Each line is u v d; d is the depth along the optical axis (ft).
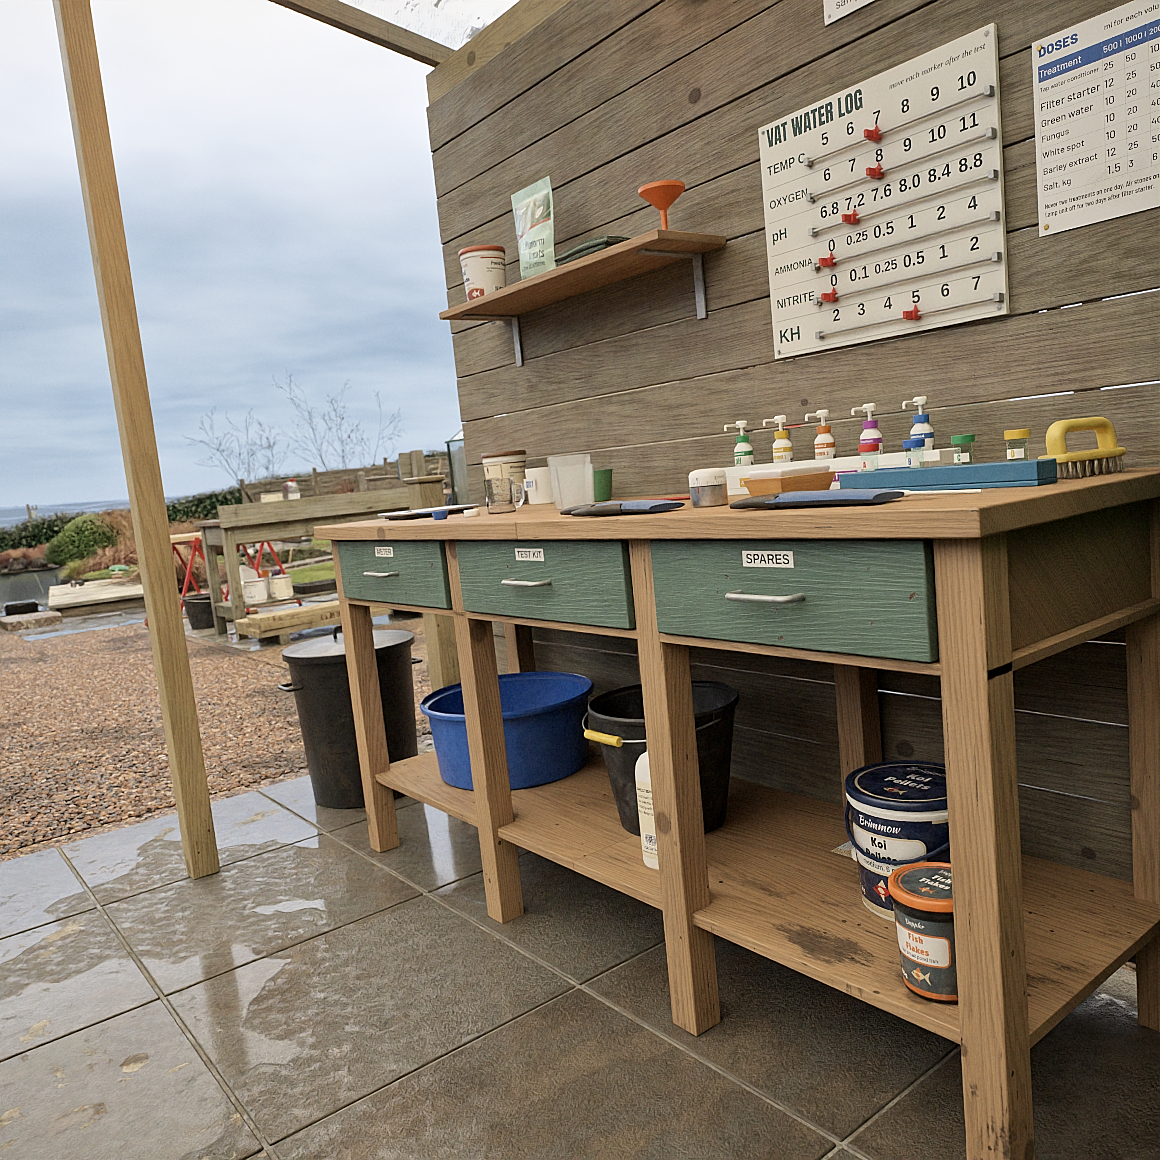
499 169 8.697
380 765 8.317
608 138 7.510
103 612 31.504
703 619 4.657
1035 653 3.785
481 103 8.763
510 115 8.460
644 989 5.779
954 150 5.287
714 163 6.712
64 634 26.551
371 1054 5.387
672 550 4.757
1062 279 4.982
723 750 6.237
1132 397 4.802
